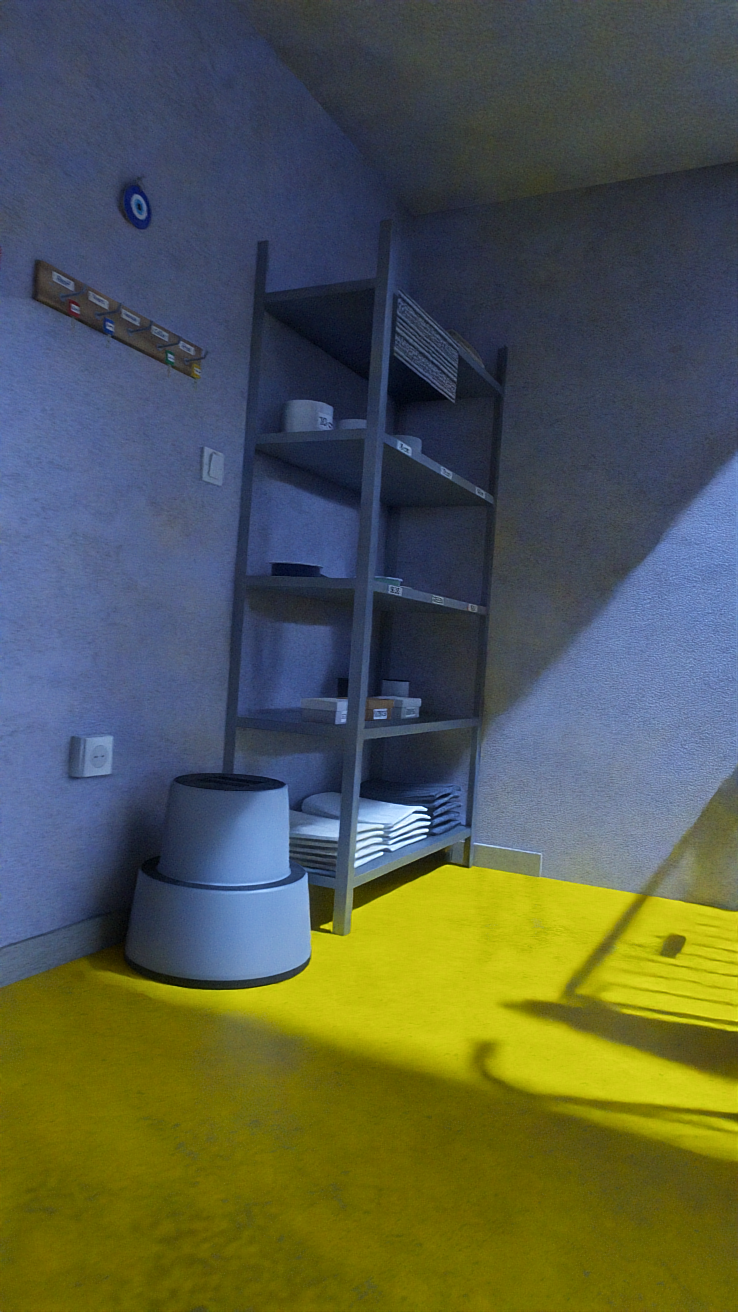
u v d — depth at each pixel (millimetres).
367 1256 1064
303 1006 1799
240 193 2353
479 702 3124
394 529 3284
